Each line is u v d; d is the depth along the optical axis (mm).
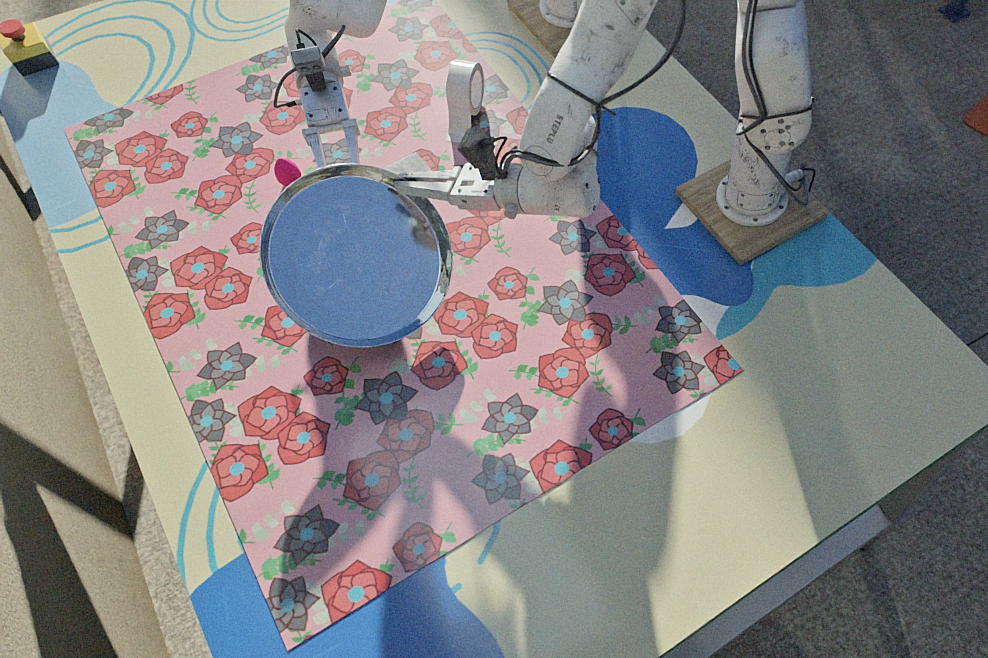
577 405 1253
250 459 1206
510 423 1236
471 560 1132
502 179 1188
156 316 1332
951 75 2744
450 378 1276
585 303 1350
